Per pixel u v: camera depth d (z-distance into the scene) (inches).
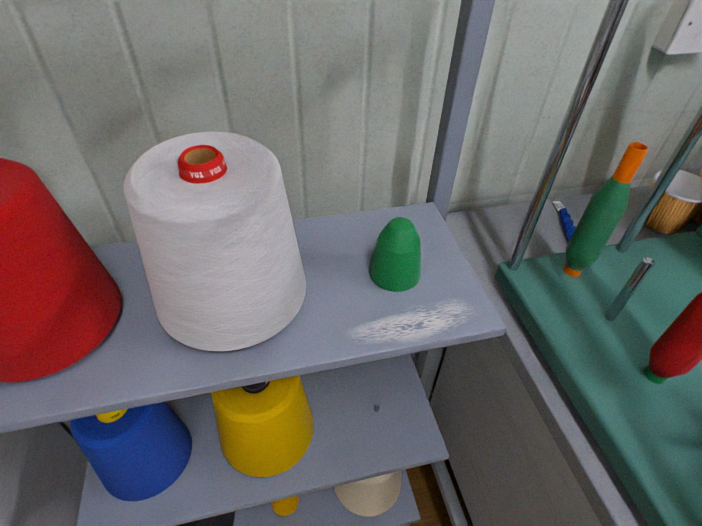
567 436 20.20
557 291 23.96
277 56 22.09
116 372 15.69
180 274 13.55
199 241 12.73
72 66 20.31
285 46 21.85
